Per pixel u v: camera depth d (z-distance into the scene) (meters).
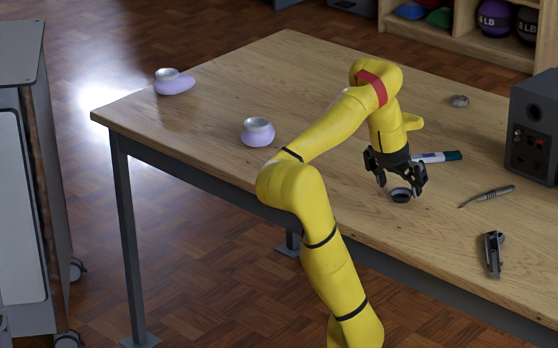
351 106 1.999
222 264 3.460
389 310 3.222
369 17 5.374
